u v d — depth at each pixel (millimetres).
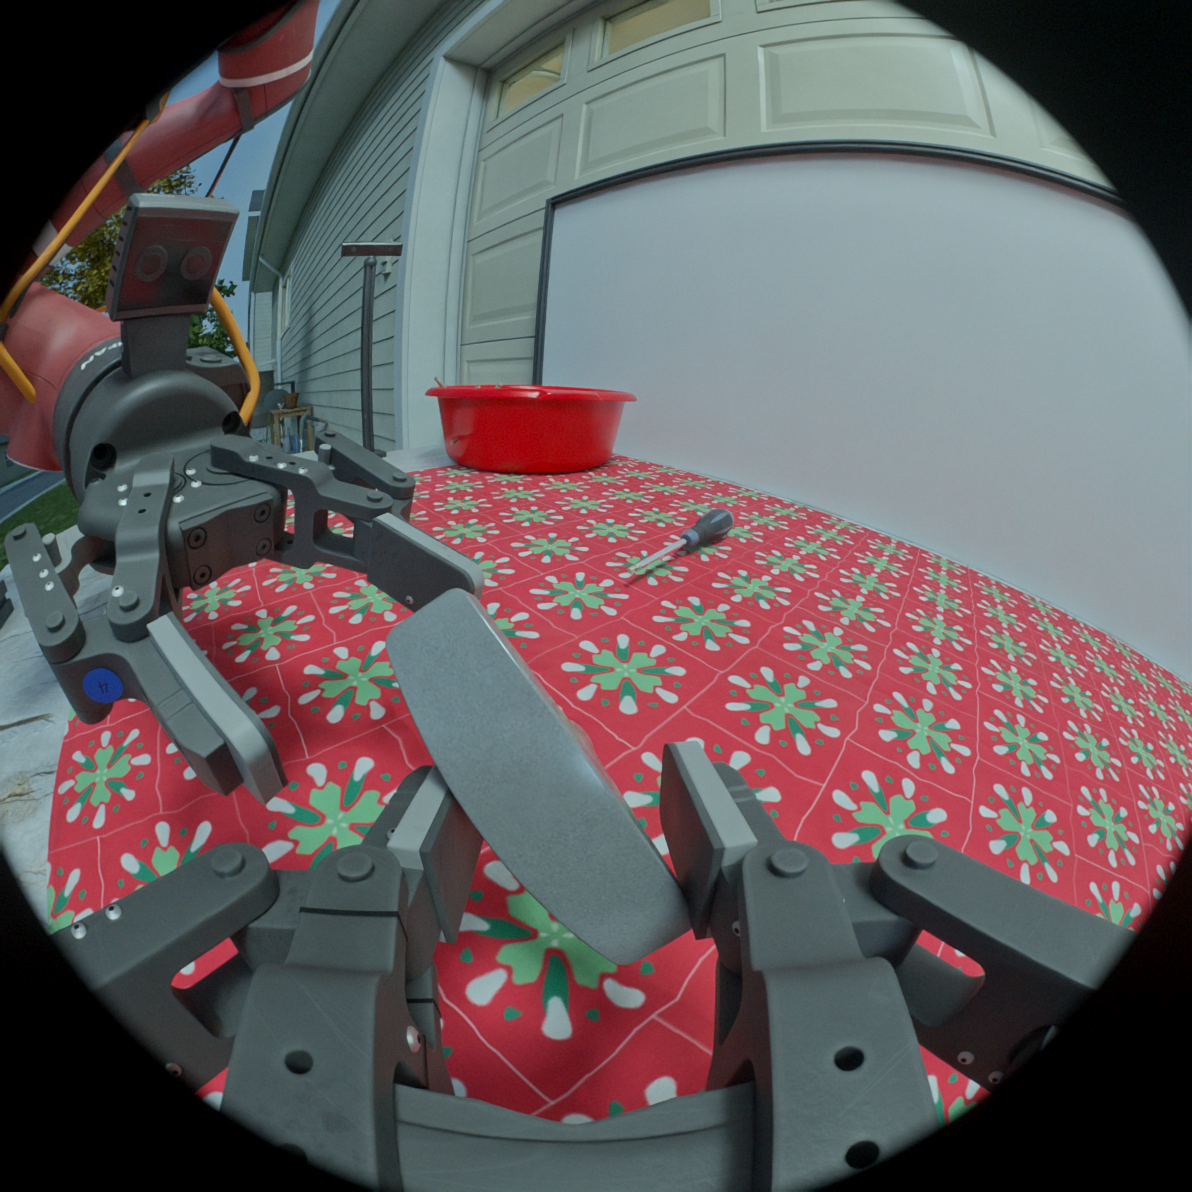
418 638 68
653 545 435
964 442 454
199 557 84
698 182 586
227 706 51
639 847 59
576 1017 84
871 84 321
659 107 651
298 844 122
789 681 246
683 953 105
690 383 767
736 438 736
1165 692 177
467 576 108
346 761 166
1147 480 228
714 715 218
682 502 597
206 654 209
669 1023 81
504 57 834
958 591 396
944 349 430
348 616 273
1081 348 261
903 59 230
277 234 3349
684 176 598
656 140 707
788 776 178
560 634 279
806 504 676
